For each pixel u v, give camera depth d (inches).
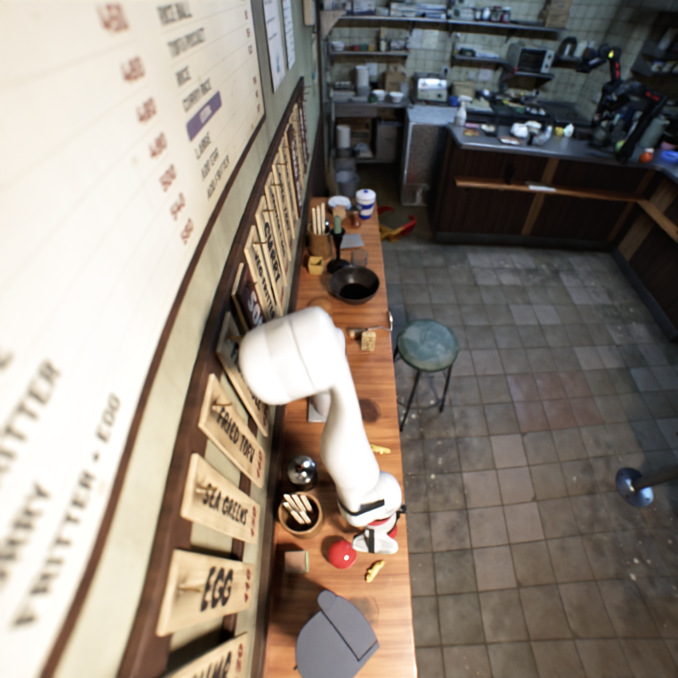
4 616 5.64
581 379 82.98
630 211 104.35
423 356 60.54
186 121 13.59
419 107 115.99
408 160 117.32
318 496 34.31
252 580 19.81
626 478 65.55
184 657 12.89
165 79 11.42
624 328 93.66
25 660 6.01
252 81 23.19
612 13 111.92
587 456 69.90
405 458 71.89
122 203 9.69
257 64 24.13
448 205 106.79
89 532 7.70
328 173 113.24
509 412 78.02
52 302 7.02
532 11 112.32
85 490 7.73
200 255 16.24
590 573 55.05
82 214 7.93
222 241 20.83
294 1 42.65
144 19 9.76
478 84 134.91
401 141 138.36
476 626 50.85
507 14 107.72
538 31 117.13
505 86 119.39
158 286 12.25
